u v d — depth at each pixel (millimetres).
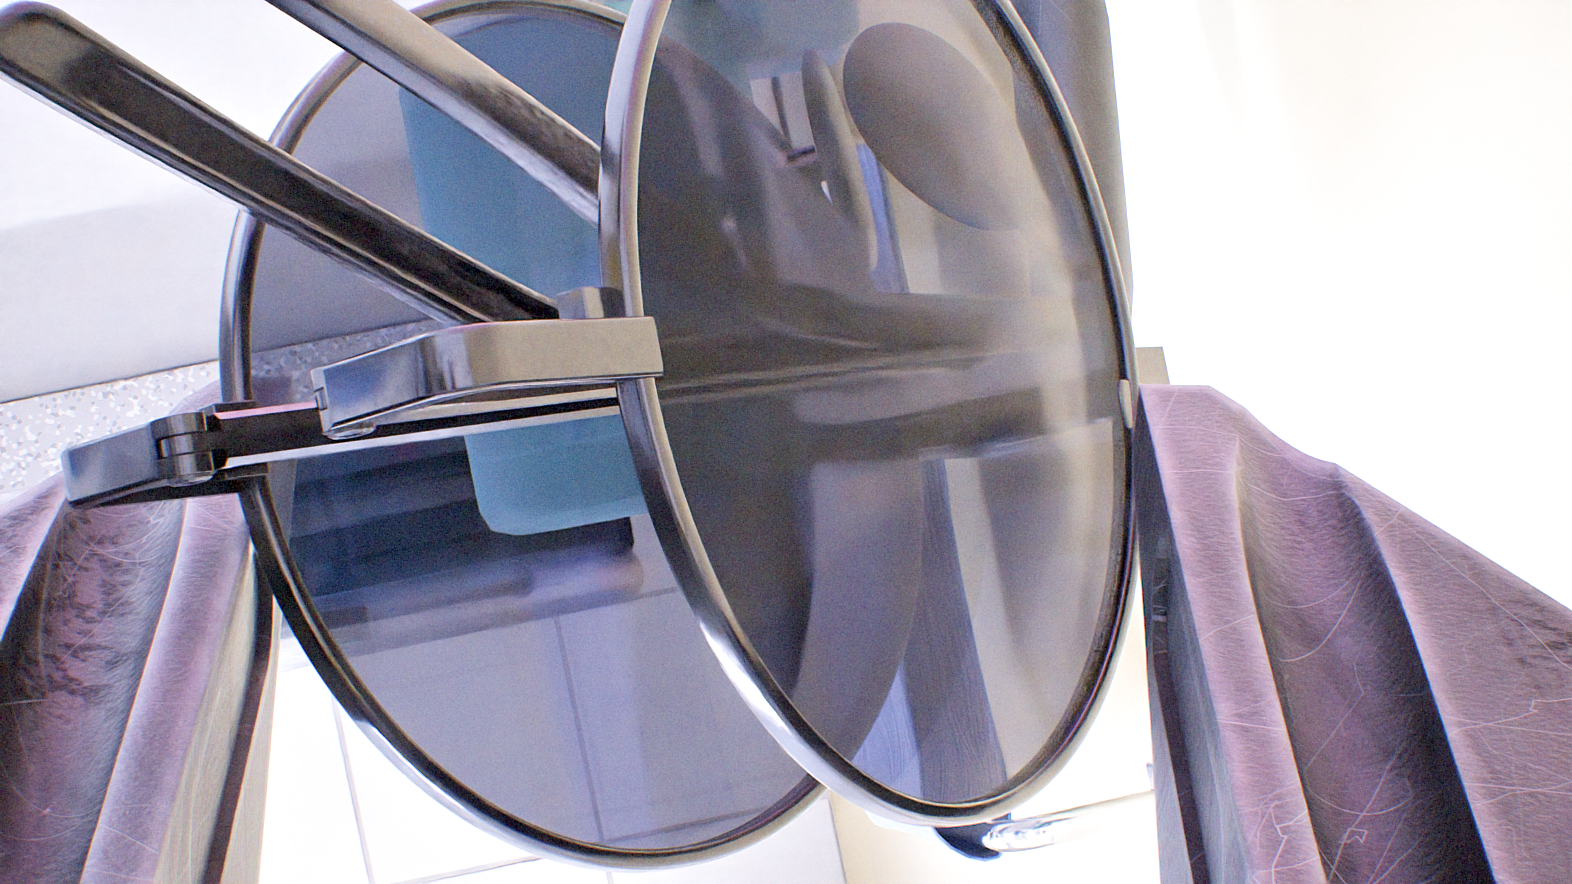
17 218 1483
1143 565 180
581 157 160
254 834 168
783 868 2092
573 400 160
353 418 144
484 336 141
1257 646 157
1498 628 159
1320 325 868
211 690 154
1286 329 900
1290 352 901
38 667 159
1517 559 750
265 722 172
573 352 145
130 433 153
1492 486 758
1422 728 154
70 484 156
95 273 1485
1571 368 693
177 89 159
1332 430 876
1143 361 194
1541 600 161
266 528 166
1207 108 934
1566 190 675
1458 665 155
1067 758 177
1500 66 698
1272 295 907
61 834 151
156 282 1489
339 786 2061
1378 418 834
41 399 1440
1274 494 174
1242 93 896
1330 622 165
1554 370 703
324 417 145
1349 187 820
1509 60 692
